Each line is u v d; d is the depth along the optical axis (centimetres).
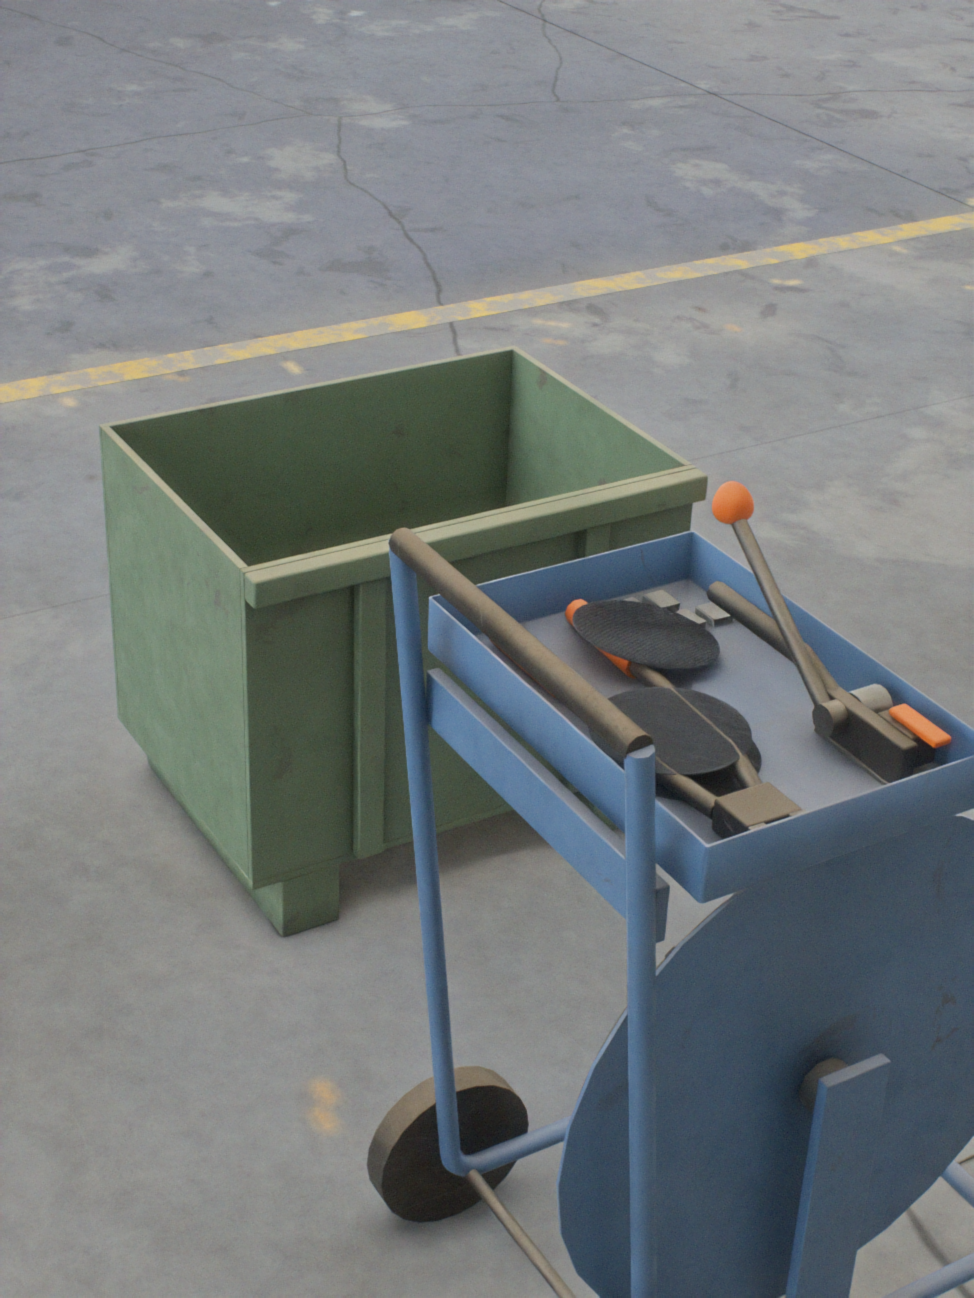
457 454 330.2
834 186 599.5
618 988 285.0
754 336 496.0
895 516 414.7
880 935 201.5
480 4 776.1
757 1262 217.4
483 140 626.2
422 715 202.8
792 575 391.4
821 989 200.7
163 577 286.6
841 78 703.1
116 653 313.9
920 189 600.0
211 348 477.1
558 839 185.8
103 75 673.2
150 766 327.4
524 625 209.4
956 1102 223.1
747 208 579.3
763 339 494.5
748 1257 216.1
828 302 517.6
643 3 786.9
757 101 674.5
